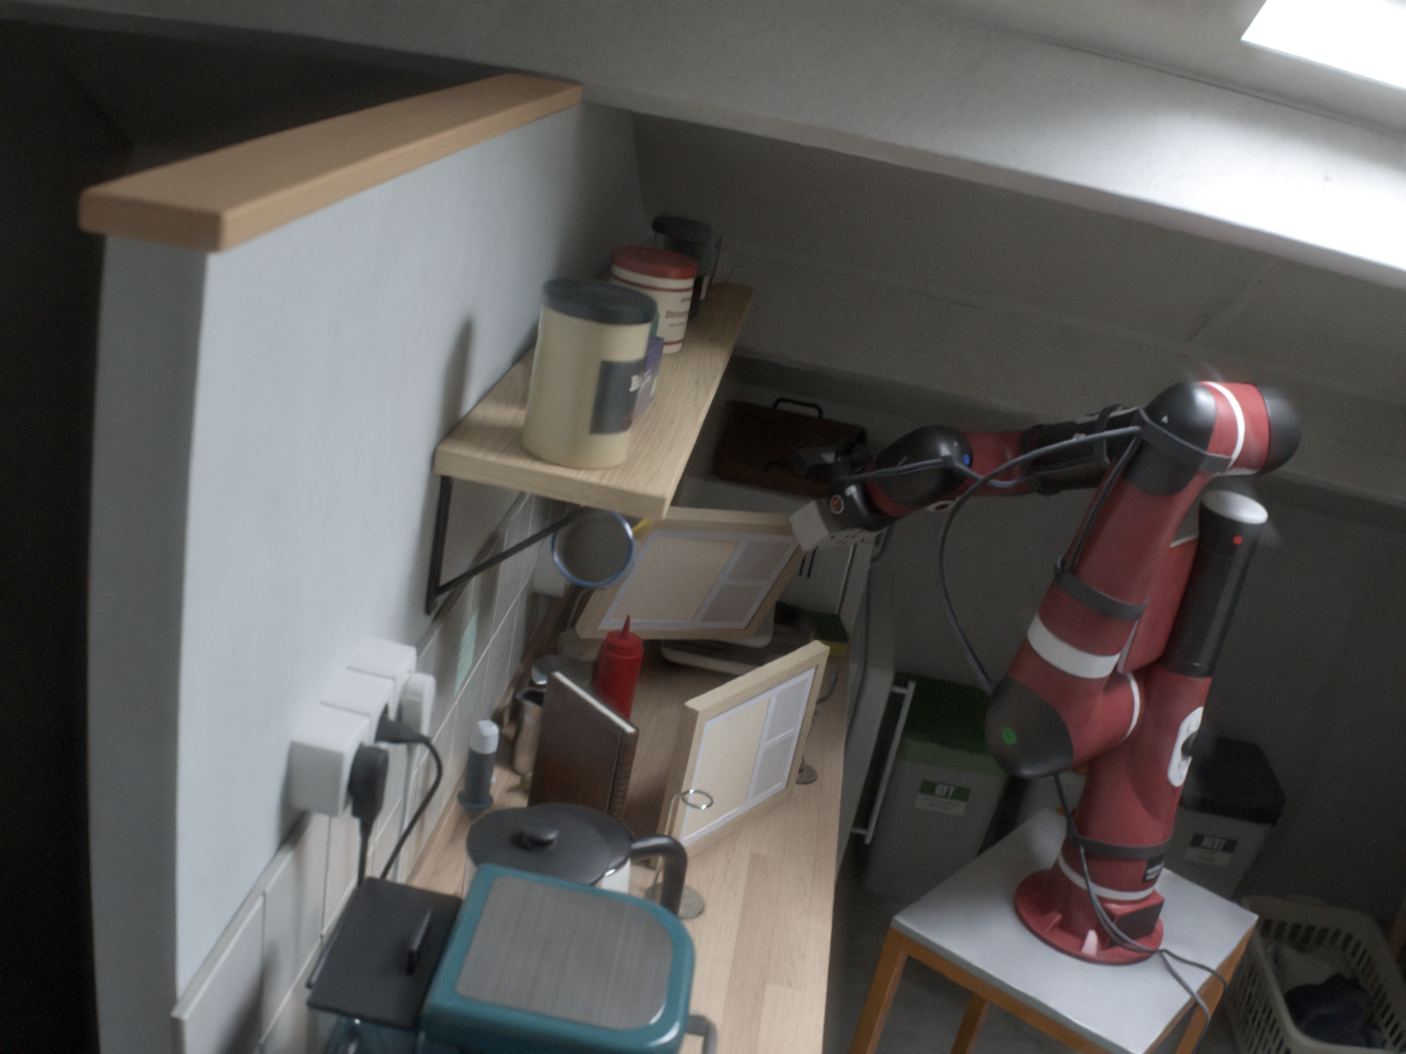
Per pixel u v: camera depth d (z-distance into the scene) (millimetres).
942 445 1822
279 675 1010
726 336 1881
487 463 1323
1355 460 2437
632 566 1513
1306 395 2457
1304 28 1486
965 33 1593
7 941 2689
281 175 822
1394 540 3230
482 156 1256
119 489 784
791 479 2479
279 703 1023
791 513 2475
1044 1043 2943
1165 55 1564
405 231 1079
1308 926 3502
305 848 1124
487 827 1235
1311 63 1490
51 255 2366
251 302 806
